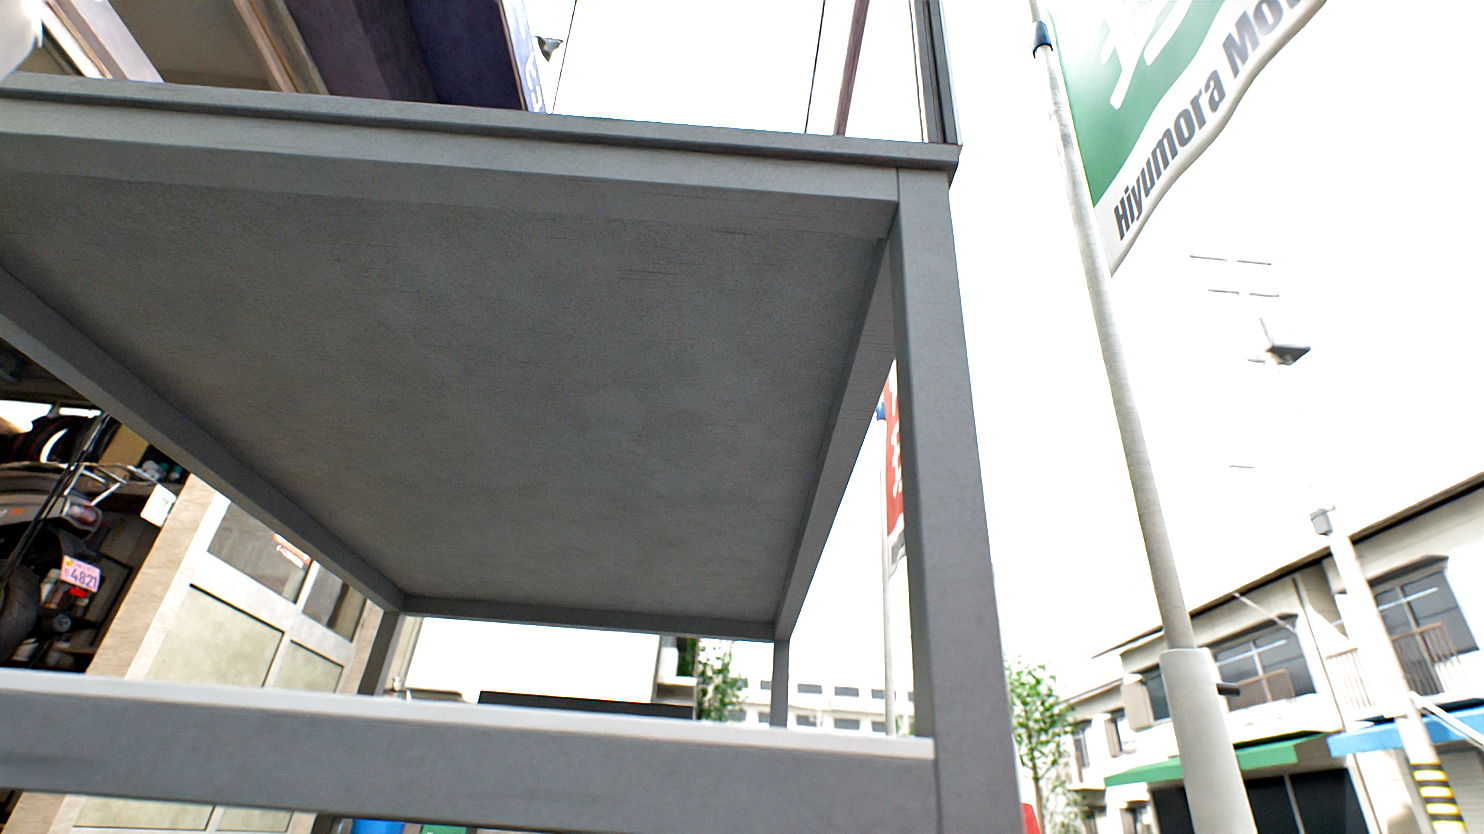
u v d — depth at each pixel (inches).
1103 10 38.14
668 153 27.21
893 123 42.50
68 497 116.61
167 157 26.80
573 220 30.88
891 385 82.24
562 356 39.71
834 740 16.75
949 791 16.30
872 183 26.82
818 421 43.90
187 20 109.53
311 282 35.61
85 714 16.38
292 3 95.82
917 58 30.82
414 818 15.59
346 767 16.04
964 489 20.31
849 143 27.36
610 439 47.60
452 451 50.63
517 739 16.48
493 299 35.83
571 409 44.58
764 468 49.77
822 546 56.32
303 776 15.91
